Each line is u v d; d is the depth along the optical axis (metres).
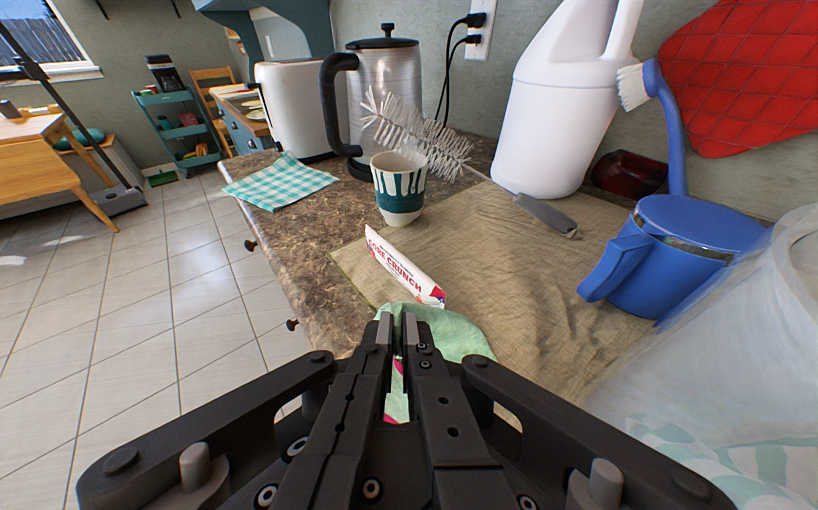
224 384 1.096
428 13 0.684
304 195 0.477
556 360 0.232
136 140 2.575
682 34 0.365
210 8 1.462
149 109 2.518
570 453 0.060
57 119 1.763
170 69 2.215
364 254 0.350
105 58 2.205
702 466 0.105
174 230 1.981
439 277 0.313
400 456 0.055
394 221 0.378
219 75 2.643
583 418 0.064
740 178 0.385
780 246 0.336
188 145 2.839
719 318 0.259
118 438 0.961
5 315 1.416
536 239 0.362
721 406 0.201
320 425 0.056
